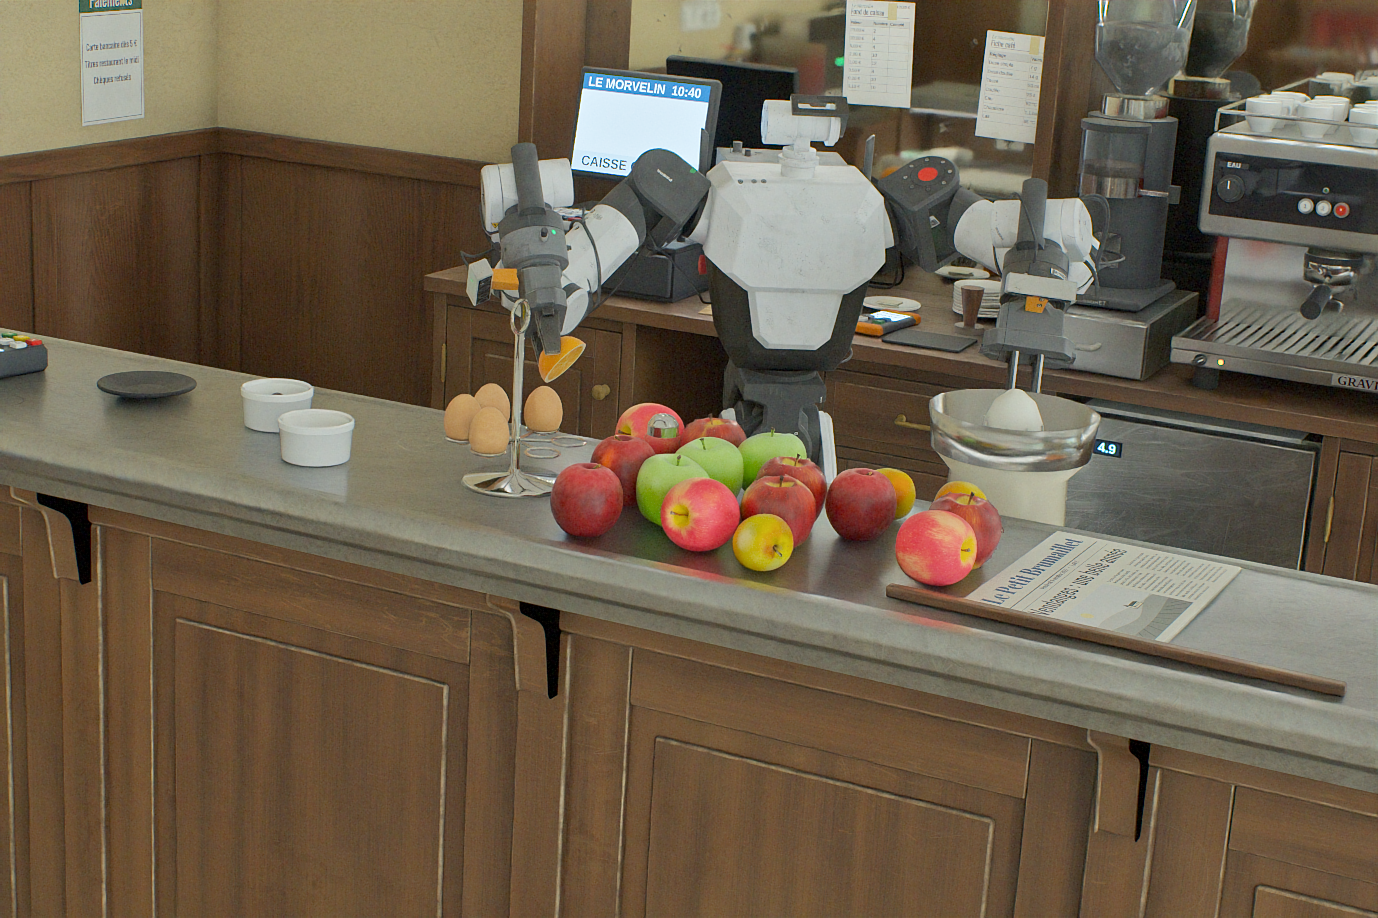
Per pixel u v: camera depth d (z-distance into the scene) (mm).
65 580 2675
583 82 4599
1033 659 1997
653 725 2371
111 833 2750
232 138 5303
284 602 2548
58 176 4873
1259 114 3802
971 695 2050
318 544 2346
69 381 2764
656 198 3317
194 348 5409
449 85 5032
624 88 4558
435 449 2558
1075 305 4012
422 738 2505
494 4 4935
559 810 2424
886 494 2288
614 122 4569
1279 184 3797
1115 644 2037
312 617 2534
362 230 5224
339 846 2594
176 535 2577
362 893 2594
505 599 2288
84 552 2636
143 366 2860
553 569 2196
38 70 4761
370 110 5141
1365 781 1901
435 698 2485
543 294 2898
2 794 2825
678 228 3352
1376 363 3758
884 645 2050
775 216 3308
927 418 4079
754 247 3320
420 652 2478
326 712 2559
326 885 2616
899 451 4122
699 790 2355
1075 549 2306
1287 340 3982
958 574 2155
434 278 4465
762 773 2316
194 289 5371
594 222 3295
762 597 2110
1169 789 2115
